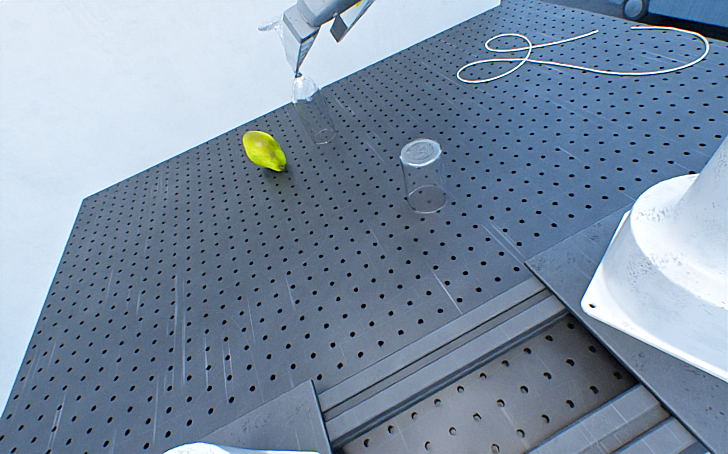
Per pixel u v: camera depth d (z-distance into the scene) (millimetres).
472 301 350
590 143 451
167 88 756
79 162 785
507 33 721
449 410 291
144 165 849
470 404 290
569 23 679
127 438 352
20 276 914
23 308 984
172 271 504
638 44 569
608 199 387
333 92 757
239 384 358
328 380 336
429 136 555
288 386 343
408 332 346
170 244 549
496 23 767
